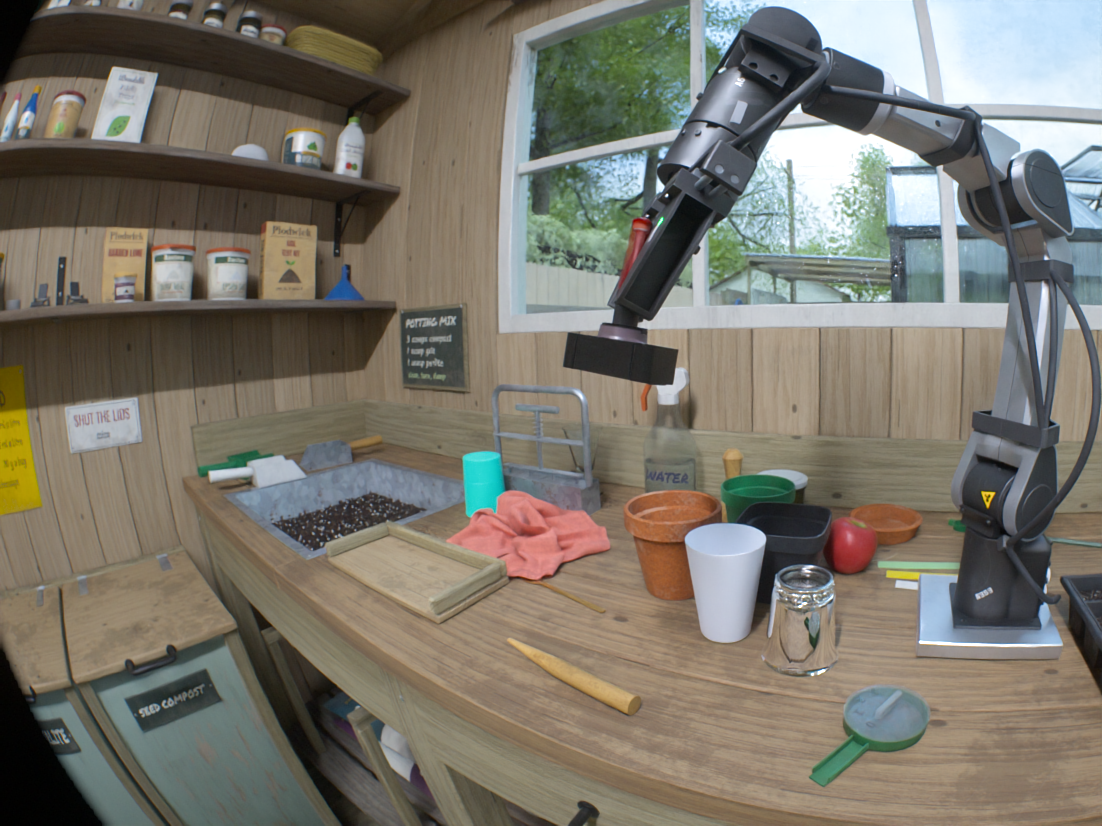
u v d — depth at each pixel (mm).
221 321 849
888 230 2451
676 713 339
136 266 575
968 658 371
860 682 366
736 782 264
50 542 310
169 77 568
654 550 510
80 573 379
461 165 1087
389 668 377
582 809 307
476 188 1071
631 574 588
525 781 338
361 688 472
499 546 635
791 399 848
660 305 296
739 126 303
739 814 249
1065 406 684
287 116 945
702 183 272
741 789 257
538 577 559
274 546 536
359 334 1268
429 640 406
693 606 512
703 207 288
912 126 350
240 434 885
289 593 464
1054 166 356
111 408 548
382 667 383
